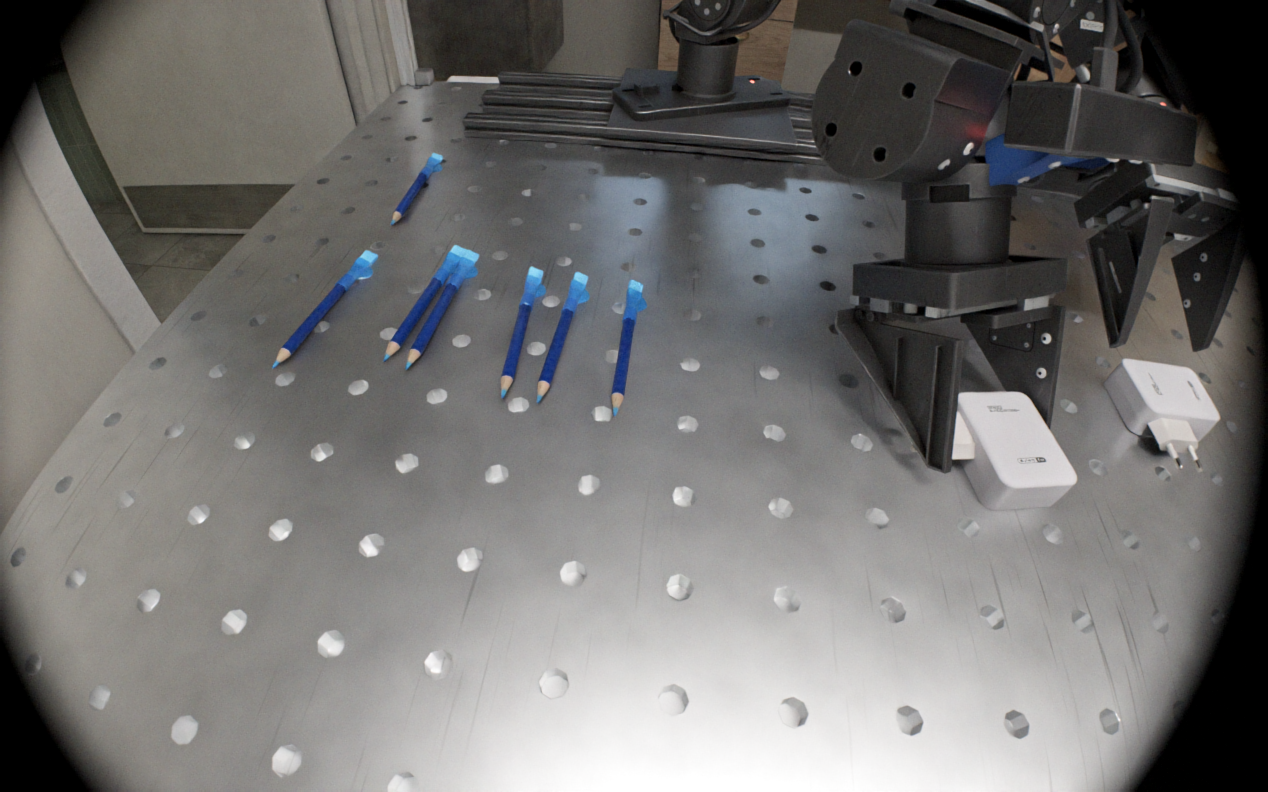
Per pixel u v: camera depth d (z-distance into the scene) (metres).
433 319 0.380
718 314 0.402
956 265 0.291
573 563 0.276
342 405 0.337
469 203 0.498
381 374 0.355
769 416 0.339
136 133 1.580
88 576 0.255
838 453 0.321
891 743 0.220
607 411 0.343
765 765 0.215
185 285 1.671
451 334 0.382
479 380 0.354
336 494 0.296
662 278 0.429
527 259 0.442
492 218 0.481
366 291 0.412
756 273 0.436
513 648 0.246
